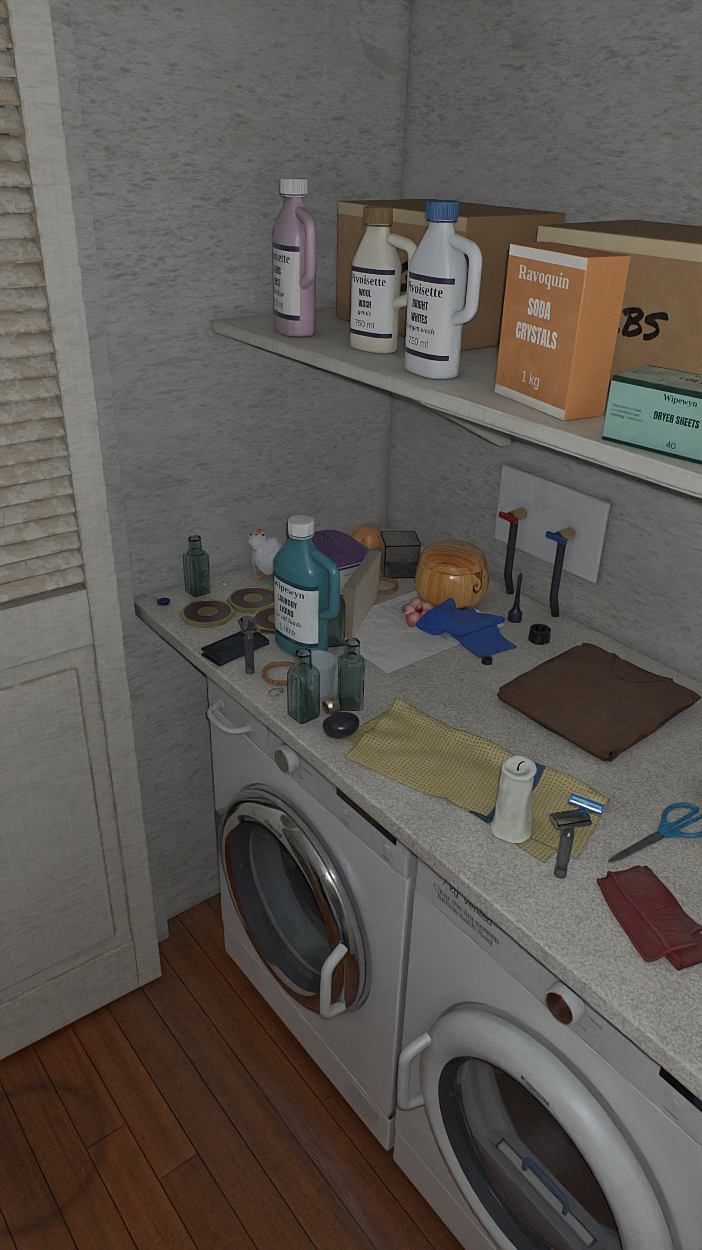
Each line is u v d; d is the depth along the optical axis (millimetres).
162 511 1727
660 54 1296
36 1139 1725
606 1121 1114
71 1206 1620
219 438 1742
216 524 1819
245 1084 1833
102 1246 1565
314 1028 1808
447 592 1710
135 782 1760
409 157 1734
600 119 1398
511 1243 1337
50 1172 1671
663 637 1582
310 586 1494
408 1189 1660
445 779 1289
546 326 1096
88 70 1342
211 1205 1627
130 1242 1571
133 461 1646
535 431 1099
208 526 1809
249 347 1702
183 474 1723
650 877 1109
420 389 1241
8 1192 1639
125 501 1668
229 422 1741
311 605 1512
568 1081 1142
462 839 1183
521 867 1141
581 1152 1120
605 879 1109
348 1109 1792
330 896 1499
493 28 1504
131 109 1401
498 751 1334
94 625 1559
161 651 1861
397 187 1768
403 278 1494
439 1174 1550
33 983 1829
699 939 1031
